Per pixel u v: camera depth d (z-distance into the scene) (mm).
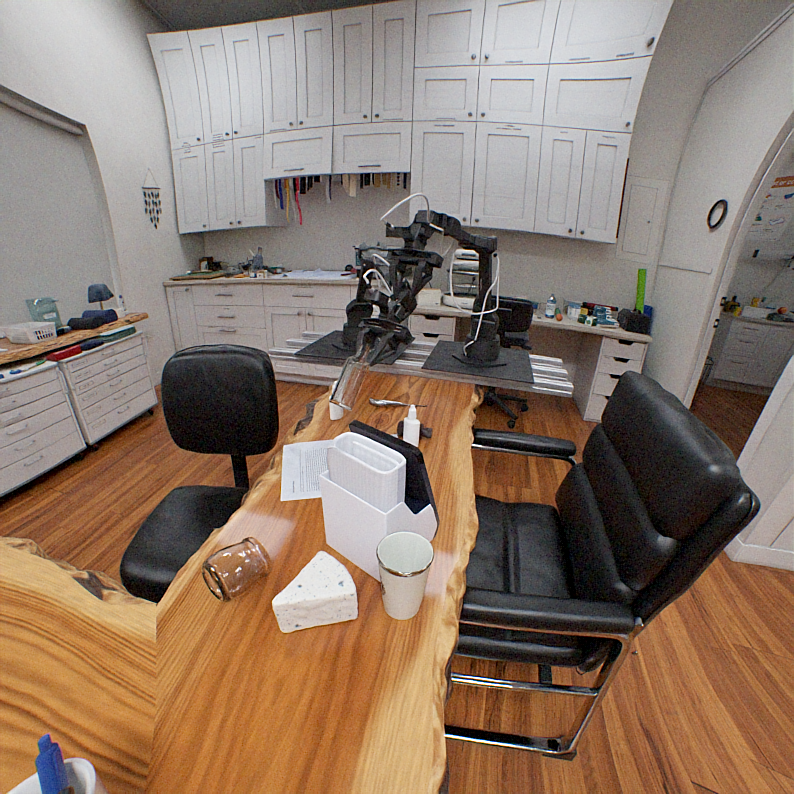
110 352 2105
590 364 2724
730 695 969
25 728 327
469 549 612
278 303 2882
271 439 1159
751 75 1737
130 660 387
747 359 3449
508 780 799
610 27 1790
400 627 472
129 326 2278
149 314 2941
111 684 360
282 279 2758
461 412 1070
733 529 488
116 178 2314
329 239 3169
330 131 2400
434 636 460
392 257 909
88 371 1986
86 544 1444
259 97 2366
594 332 2429
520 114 2085
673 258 2333
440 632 467
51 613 429
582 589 729
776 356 3357
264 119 2439
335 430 953
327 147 2451
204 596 491
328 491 541
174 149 2677
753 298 3332
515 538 972
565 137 2083
